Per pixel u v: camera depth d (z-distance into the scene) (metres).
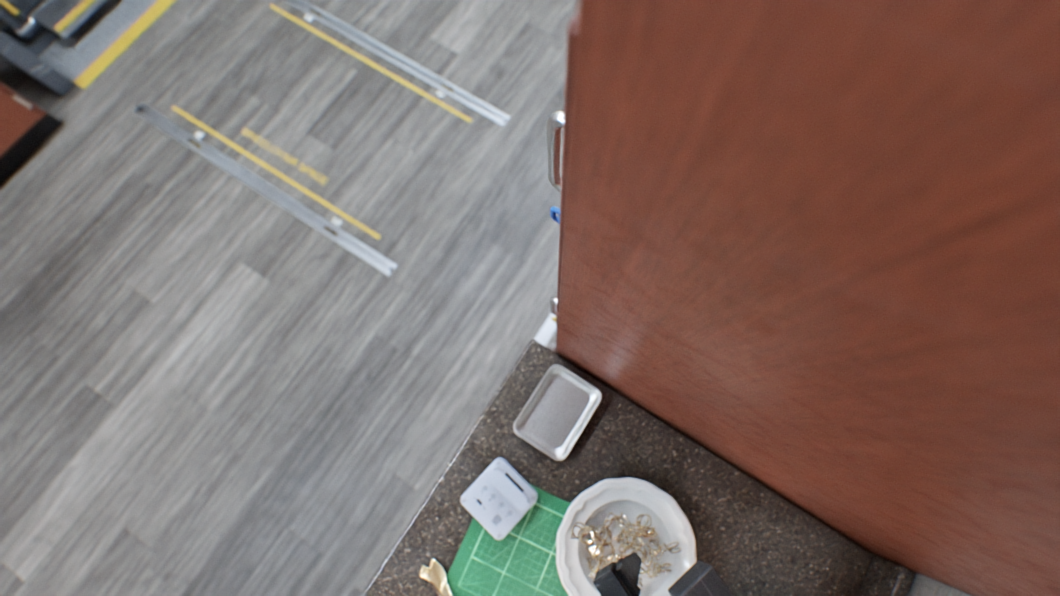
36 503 1.495
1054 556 0.261
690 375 0.371
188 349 1.613
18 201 1.740
